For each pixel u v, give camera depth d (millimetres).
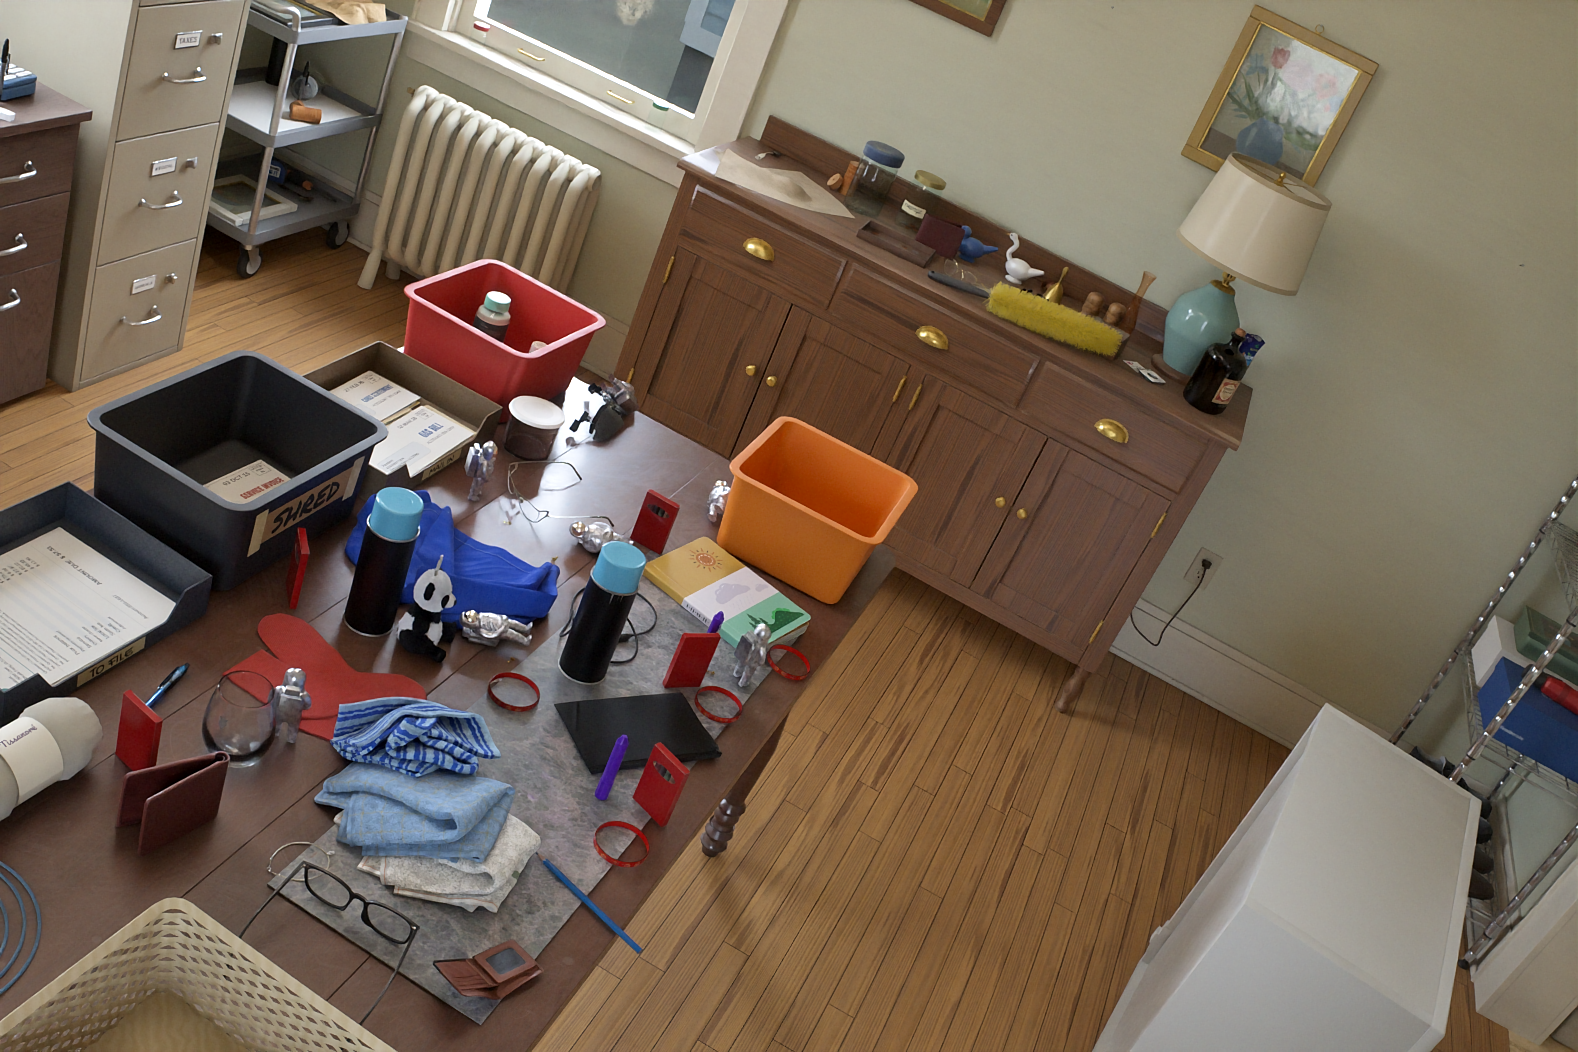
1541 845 3482
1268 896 2080
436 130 4162
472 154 4071
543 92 4132
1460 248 3438
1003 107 3734
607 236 4292
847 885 2920
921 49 3756
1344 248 3544
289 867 1486
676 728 1904
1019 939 2964
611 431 2519
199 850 1462
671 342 3798
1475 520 3658
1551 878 3328
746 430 3802
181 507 1766
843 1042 2559
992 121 3758
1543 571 3636
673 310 3754
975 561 3697
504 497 2250
